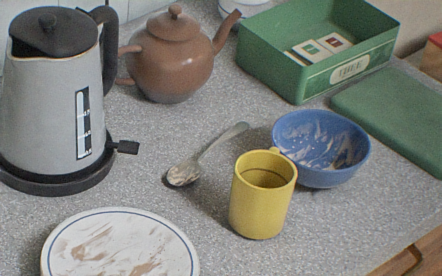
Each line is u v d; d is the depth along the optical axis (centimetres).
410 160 159.8
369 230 148.5
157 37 160.1
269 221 143.1
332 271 142.3
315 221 149.2
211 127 163.5
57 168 148.0
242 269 141.7
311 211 150.7
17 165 149.3
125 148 152.3
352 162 155.0
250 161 145.6
